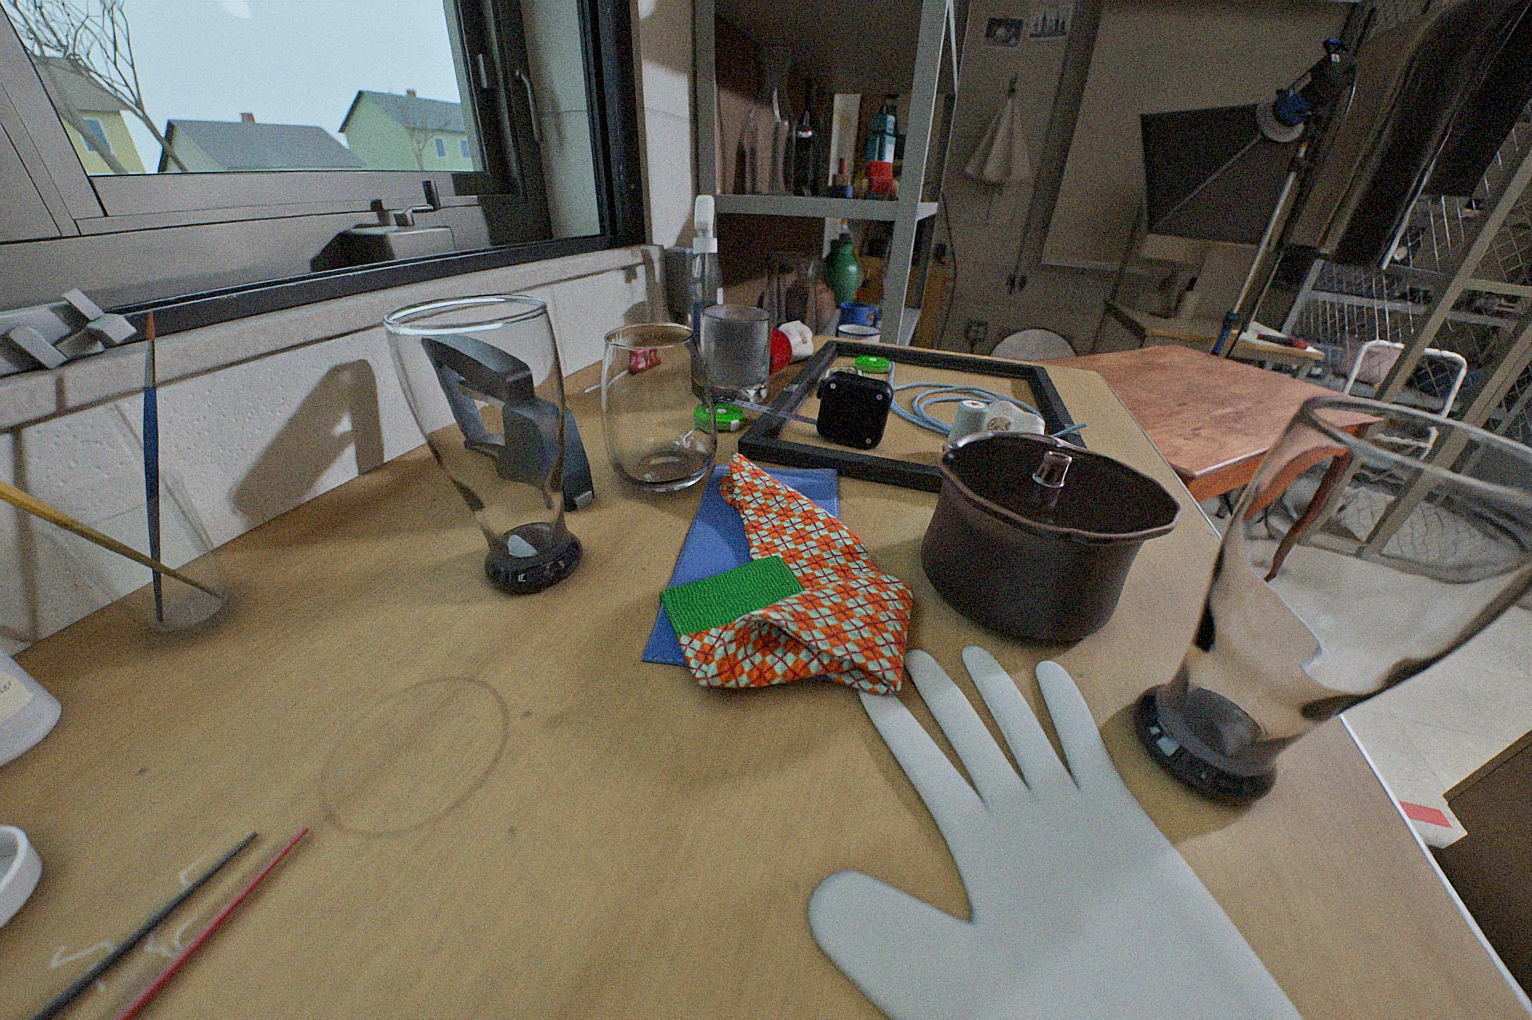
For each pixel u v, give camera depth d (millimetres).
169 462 295
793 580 303
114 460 269
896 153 1955
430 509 377
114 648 248
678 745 223
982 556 270
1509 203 1131
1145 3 1886
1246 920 163
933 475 410
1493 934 772
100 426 260
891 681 236
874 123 931
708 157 824
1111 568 249
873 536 364
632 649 269
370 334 404
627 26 623
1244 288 1591
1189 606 306
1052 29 2135
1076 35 2119
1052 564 249
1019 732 226
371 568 316
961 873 179
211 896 159
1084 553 242
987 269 2729
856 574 297
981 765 212
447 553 332
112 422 265
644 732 227
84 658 240
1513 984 140
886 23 786
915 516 387
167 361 270
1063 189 2312
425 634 271
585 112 706
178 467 300
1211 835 189
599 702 240
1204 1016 138
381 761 208
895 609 276
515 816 193
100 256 351
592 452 464
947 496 291
